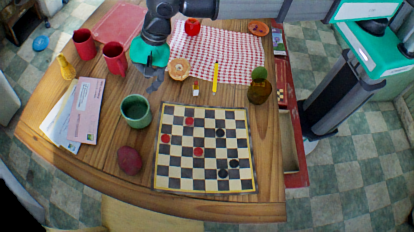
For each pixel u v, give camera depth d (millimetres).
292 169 737
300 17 511
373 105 1697
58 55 457
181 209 330
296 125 946
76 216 324
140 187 341
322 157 1188
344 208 849
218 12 397
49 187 361
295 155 783
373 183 1017
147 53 383
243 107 664
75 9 1585
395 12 730
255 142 567
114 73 593
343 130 1414
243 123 612
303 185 676
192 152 482
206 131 552
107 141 407
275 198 420
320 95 1204
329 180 1036
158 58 401
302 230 708
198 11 385
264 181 462
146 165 402
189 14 381
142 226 349
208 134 546
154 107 562
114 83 570
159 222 394
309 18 529
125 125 474
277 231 694
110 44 604
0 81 470
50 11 1340
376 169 1123
